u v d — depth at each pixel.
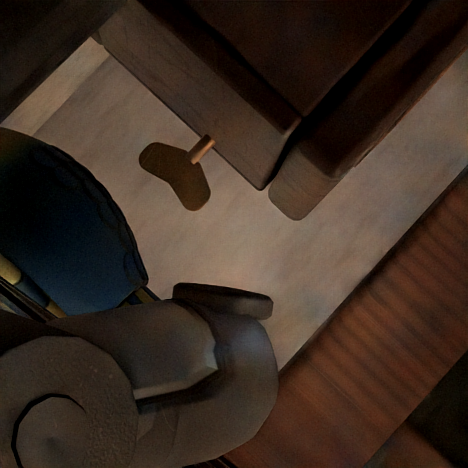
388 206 0.676
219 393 0.134
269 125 0.406
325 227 0.673
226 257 0.669
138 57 0.502
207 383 0.133
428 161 0.679
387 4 0.405
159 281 0.666
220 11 0.404
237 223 0.671
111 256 0.472
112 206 0.487
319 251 0.672
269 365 0.138
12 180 0.459
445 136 0.681
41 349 0.121
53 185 0.466
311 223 0.673
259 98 0.402
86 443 0.124
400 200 0.677
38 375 0.122
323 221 0.673
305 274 0.671
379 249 0.674
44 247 0.453
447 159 0.680
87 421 0.124
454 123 0.682
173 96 0.517
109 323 0.132
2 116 0.232
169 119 0.674
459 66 0.684
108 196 0.491
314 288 0.670
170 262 0.667
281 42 0.404
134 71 0.545
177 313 0.136
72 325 0.132
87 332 0.130
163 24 0.404
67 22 0.227
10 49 0.219
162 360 0.131
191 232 0.669
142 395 0.129
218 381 0.134
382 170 0.677
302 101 0.403
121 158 0.671
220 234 0.670
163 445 0.131
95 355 0.125
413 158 0.679
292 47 0.404
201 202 0.533
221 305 0.138
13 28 0.217
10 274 0.423
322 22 0.404
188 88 0.470
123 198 0.669
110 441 0.126
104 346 0.129
